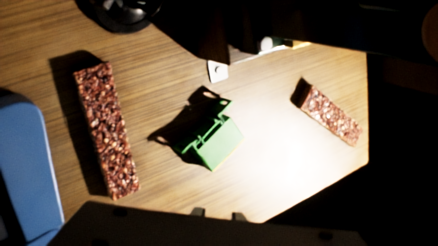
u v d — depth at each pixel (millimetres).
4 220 374
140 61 411
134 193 443
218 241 171
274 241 177
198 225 185
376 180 1530
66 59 372
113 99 394
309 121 556
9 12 335
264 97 505
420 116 1686
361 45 296
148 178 448
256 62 487
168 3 412
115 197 420
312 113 540
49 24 356
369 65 616
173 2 414
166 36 420
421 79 551
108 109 394
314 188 595
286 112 530
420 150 1737
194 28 428
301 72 528
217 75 460
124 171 418
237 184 516
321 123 556
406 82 572
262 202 546
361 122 617
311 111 538
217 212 510
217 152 464
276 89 513
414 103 1690
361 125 619
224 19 385
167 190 464
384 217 1395
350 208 1490
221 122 457
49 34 358
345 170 623
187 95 449
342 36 307
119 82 405
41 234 359
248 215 539
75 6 364
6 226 376
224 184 505
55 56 366
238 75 478
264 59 492
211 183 494
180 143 452
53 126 380
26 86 358
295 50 514
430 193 1755
